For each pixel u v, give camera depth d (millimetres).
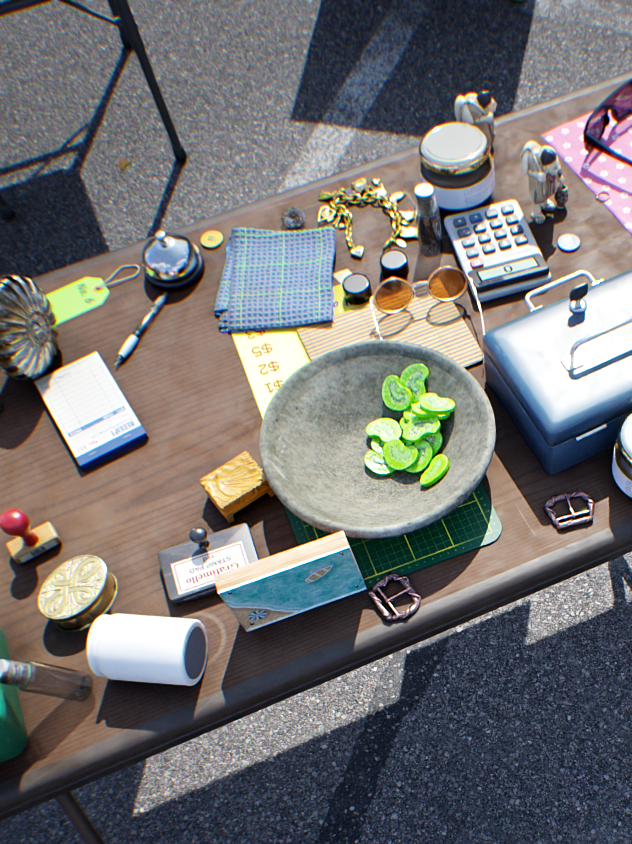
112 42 2728
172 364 1282
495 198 1388
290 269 1327
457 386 1171
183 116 2588
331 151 2511
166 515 1183
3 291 1177
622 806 1765
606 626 1917
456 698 1864
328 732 1845
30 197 2481
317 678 1114
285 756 1828
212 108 2597
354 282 1303
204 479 1161
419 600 1118
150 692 1086
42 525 1162
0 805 1044
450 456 1163
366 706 1864
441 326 1286
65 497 1200
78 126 2587
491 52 2651
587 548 1144
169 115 2407
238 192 2461
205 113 2590
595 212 1369
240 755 1832
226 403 1252
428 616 1114
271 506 1183
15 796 1045
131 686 1090
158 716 1073
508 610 1939
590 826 1752
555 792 1780
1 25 2778
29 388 1274
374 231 1369
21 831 1786
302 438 1167
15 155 2548
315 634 1109
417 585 1130
